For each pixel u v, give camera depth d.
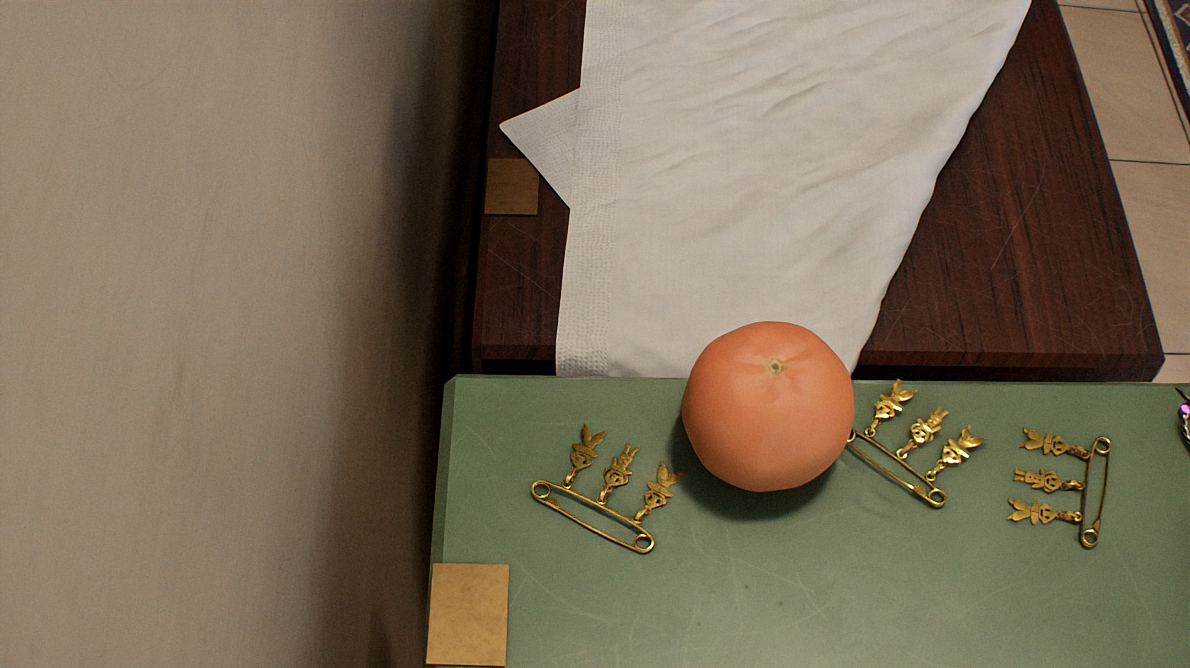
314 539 0.531
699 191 0.749
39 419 0.249
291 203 0.480
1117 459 0.537
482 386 0.555
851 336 0.687
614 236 0.727
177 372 0.343
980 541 0.515
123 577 0.298
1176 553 0.511
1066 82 0.813
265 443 0.446
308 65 0.501
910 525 0.519
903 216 0.721
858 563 0.510
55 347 0.257
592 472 0.532
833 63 0.810
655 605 0.499
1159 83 1.491
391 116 0.724
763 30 0.827
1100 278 0.722
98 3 0.273
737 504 0.525
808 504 0.525
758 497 0.527
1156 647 0.487
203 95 0.360
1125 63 1.509
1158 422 0.548
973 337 0.697
